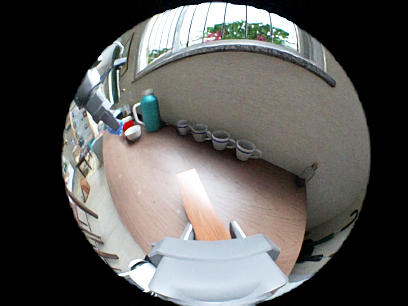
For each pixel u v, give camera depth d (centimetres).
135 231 10.9
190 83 28.9
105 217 43.1
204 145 34.3
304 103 15.3
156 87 38.0
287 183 23.9
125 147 30.2
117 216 54.8
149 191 19.1
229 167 27.5
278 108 20.7
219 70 21.7
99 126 120.4
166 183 21.7
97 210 40.6
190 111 37.4
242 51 14.4
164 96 39.4
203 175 24.8
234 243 5.6
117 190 16.4
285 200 19.7
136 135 31.5
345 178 11.5
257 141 30.4
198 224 10.4
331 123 11.8
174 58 21.4
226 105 28.5
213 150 32.6
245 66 17.7
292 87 14.9
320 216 26.6
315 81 9.2
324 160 18.1
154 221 14.2
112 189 16.0
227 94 25.9
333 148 14.1
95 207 41.0
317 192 24.2
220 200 20.0
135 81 43.0
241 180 24.4
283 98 18.2
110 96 111.5
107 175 18.5
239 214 17.7
